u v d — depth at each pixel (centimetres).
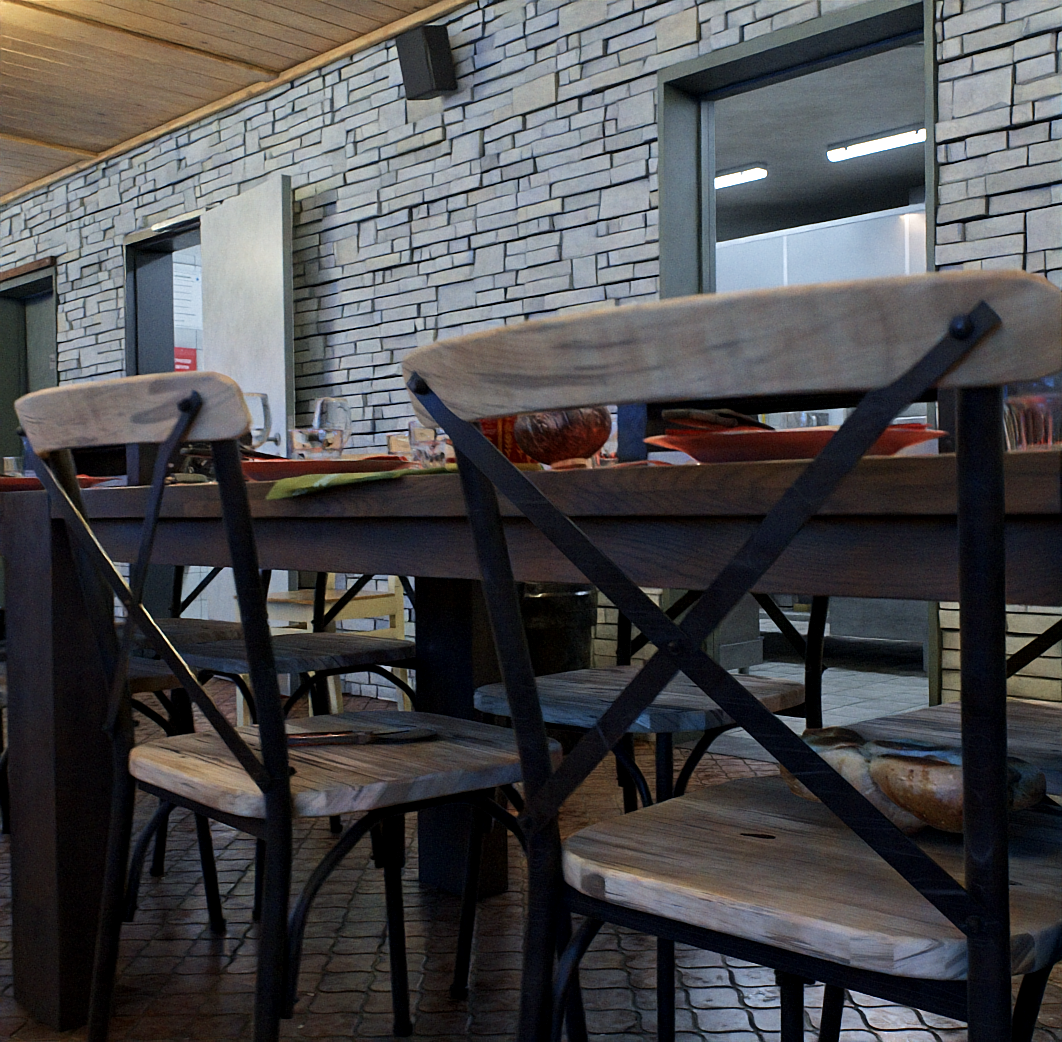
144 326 623.4
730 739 391.4
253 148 537.0
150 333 625.8
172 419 113.5
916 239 734.4
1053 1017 179.5
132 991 193.9
